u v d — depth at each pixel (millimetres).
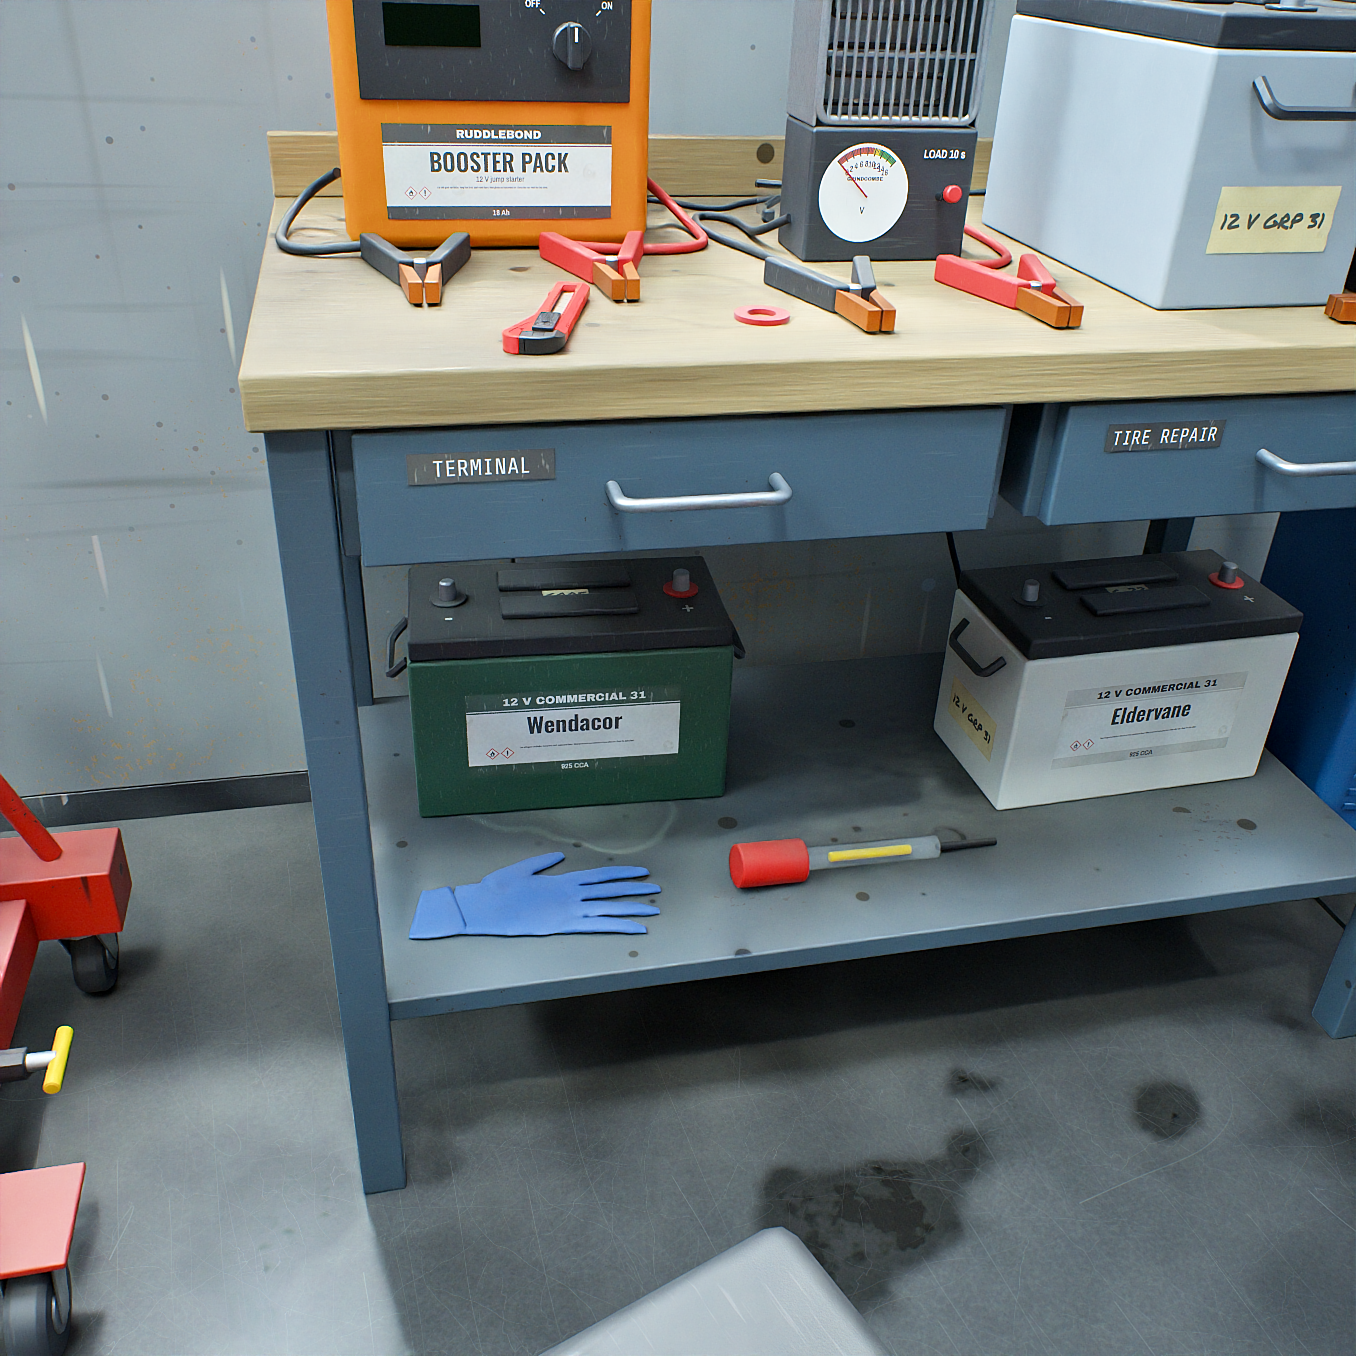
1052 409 977
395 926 1225
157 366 1429
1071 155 1135
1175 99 989
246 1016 1421
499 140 1078
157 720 1647
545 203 1112
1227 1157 1311
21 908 1293
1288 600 1643
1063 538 1817
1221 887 1325
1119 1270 1195
